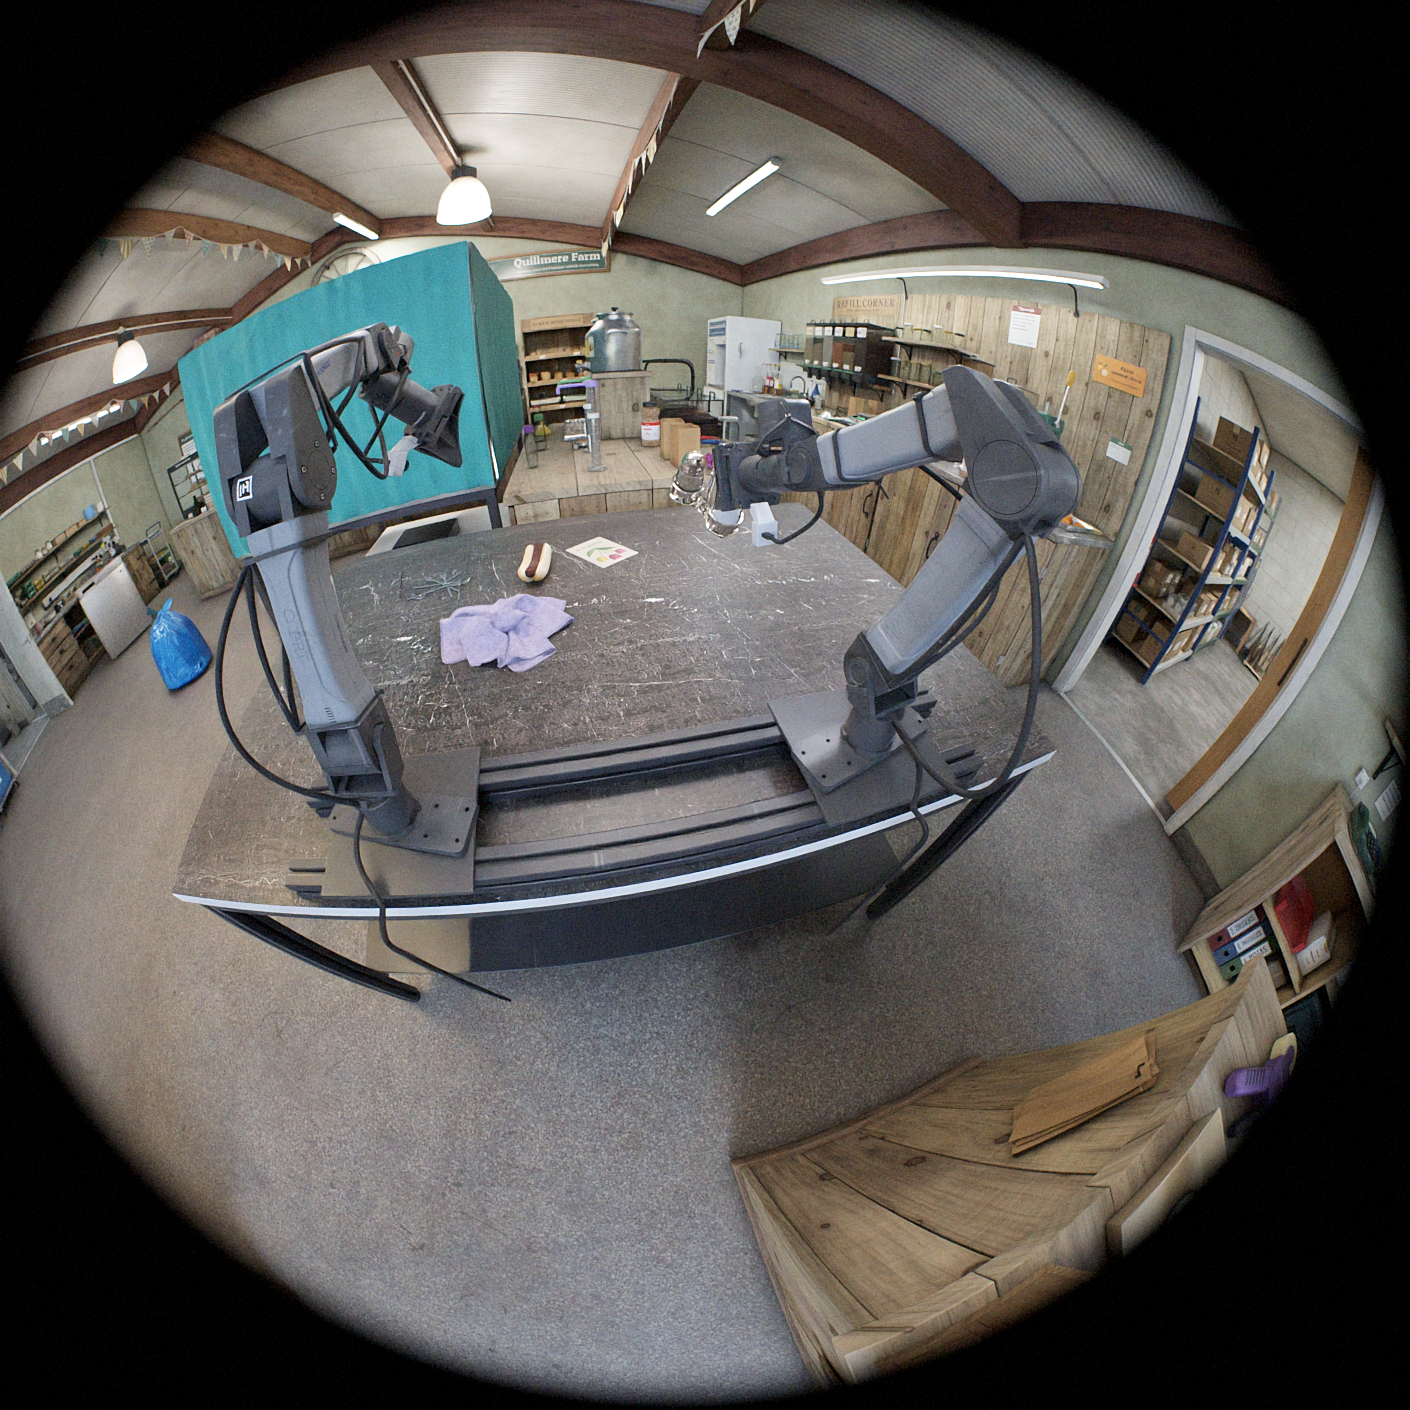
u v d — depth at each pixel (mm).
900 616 387
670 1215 502
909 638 383
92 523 1973
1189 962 654
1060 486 208
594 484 1264
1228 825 778
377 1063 726
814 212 1986
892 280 2067
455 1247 330
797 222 2264
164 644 1622
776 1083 788
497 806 506
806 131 962
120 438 2059
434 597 883
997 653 1695
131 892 796
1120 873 1061
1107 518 1331
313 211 1567
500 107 824
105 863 816
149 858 958
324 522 284
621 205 2075
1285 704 519
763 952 1076
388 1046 775
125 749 1385
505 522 2793
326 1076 642
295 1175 329
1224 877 740
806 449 420
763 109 840
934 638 369
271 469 218
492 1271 290
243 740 554
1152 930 837
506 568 970
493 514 1598
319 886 359
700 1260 385
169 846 1043
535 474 1391
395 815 389
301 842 433
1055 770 1483
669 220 2836
